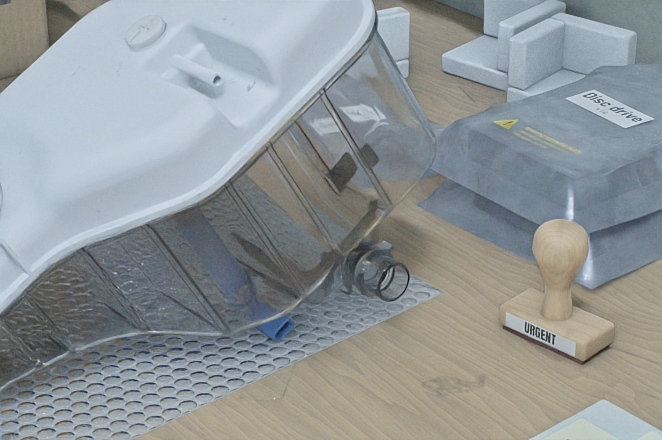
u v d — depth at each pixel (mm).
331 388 913
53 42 1381
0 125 905
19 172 881
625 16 1305
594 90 1119
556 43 1254
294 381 920
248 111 853
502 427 878
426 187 1132
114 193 842
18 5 1294
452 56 1302
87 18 936
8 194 872
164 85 854
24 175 877
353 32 872
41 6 1308
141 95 857
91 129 856
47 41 1323
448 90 1281
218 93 876
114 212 851
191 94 838
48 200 847
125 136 838
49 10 1450
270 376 924
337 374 925
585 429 866
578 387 911
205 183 842
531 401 899
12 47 1304
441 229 1078
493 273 1025
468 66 1291
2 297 853
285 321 947
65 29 1408
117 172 834
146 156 829
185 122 829
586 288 1007
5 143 901
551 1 1294
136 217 849
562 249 913
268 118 853
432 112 1245
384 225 1084
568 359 936
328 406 897
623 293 1002
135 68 878
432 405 897
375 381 919
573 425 869
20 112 899
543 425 879
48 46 1326
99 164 836
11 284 856
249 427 881
